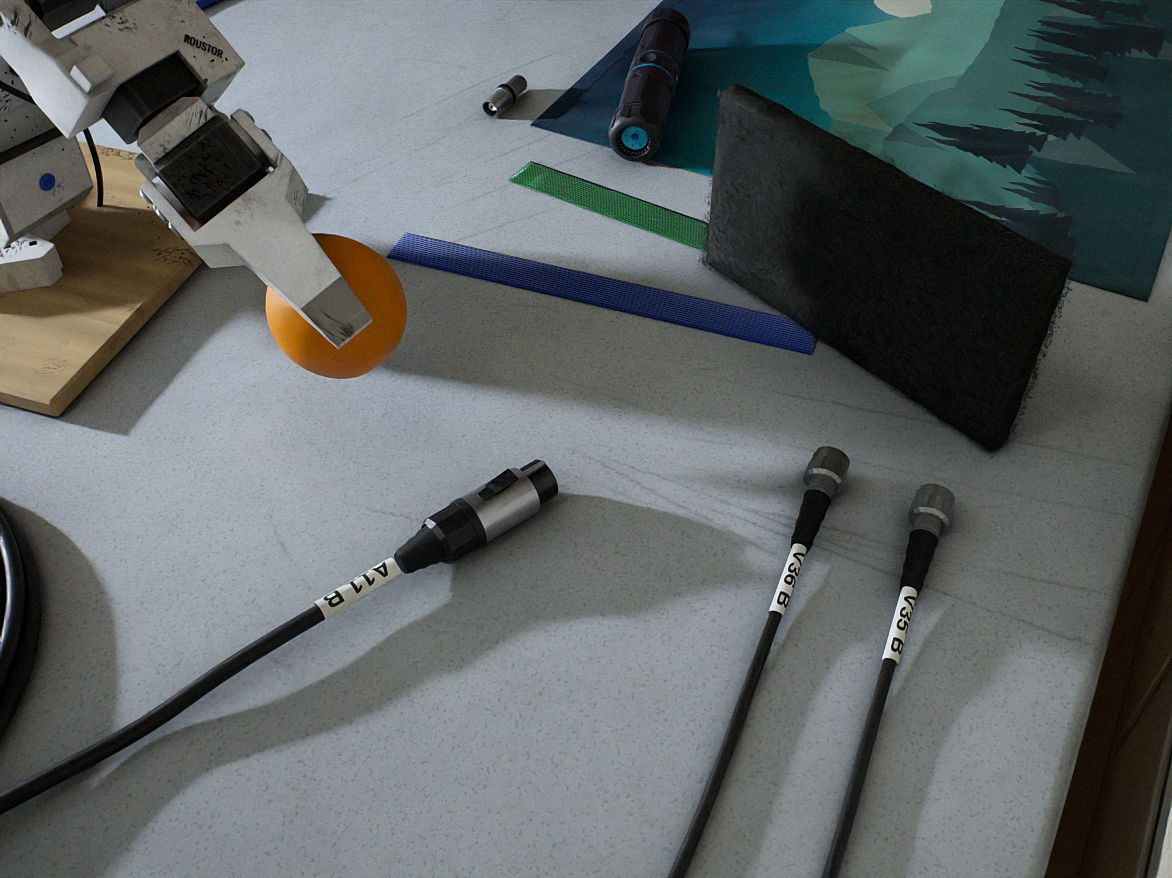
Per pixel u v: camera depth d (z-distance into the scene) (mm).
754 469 448
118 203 559
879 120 623
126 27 398
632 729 370
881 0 721
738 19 705
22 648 386
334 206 573
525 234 555
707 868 338
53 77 386
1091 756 556
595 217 565
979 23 699
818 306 489
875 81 652
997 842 343
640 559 418
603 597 406
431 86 654
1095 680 385
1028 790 355
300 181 396
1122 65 663
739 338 501
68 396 472
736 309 514
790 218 476
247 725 372
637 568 415
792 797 354
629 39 689
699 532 427
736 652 390
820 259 474
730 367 489
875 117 625
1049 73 657
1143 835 381
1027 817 349
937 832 346
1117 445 456
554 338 503
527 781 358
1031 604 403
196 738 369
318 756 365
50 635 397
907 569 404
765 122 461
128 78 394
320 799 354
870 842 344
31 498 441
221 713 375
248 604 405
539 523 430
